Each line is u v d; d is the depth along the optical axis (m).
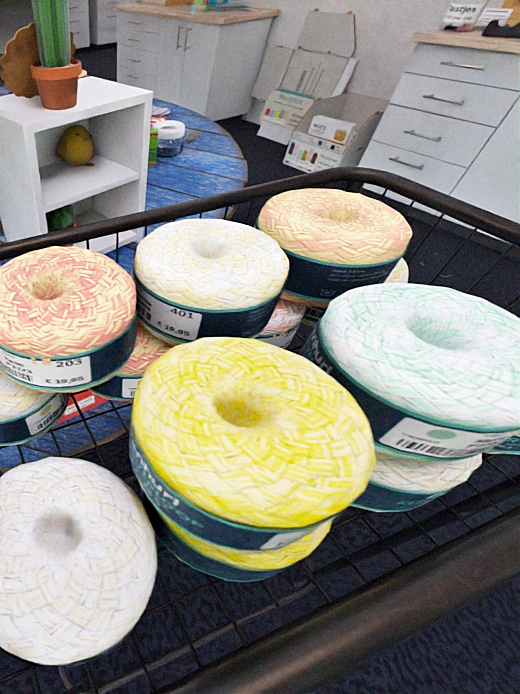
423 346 0.260
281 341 0.431
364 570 1.022
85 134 0.784
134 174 0.780
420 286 0.304
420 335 0.289
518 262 1.888
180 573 1.039
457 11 1.729
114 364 0.330
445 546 0.322
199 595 1.002
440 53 1.797
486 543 0.197
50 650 0.226
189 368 0.255
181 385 0.248
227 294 0.313
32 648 0.227
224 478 0.204
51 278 0.341
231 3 3.076
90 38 6.169
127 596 0.240
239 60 3.030
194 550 0.274
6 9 5.646
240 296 0.314
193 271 0.328
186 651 0.836
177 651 0.836
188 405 0.237
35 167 0.637
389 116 2.068
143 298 0.360
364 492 0.312
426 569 0.192
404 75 1.943
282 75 2.977
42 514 0.280
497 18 1.801
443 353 0.254
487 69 1.688
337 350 0.275
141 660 0.282
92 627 0.230
